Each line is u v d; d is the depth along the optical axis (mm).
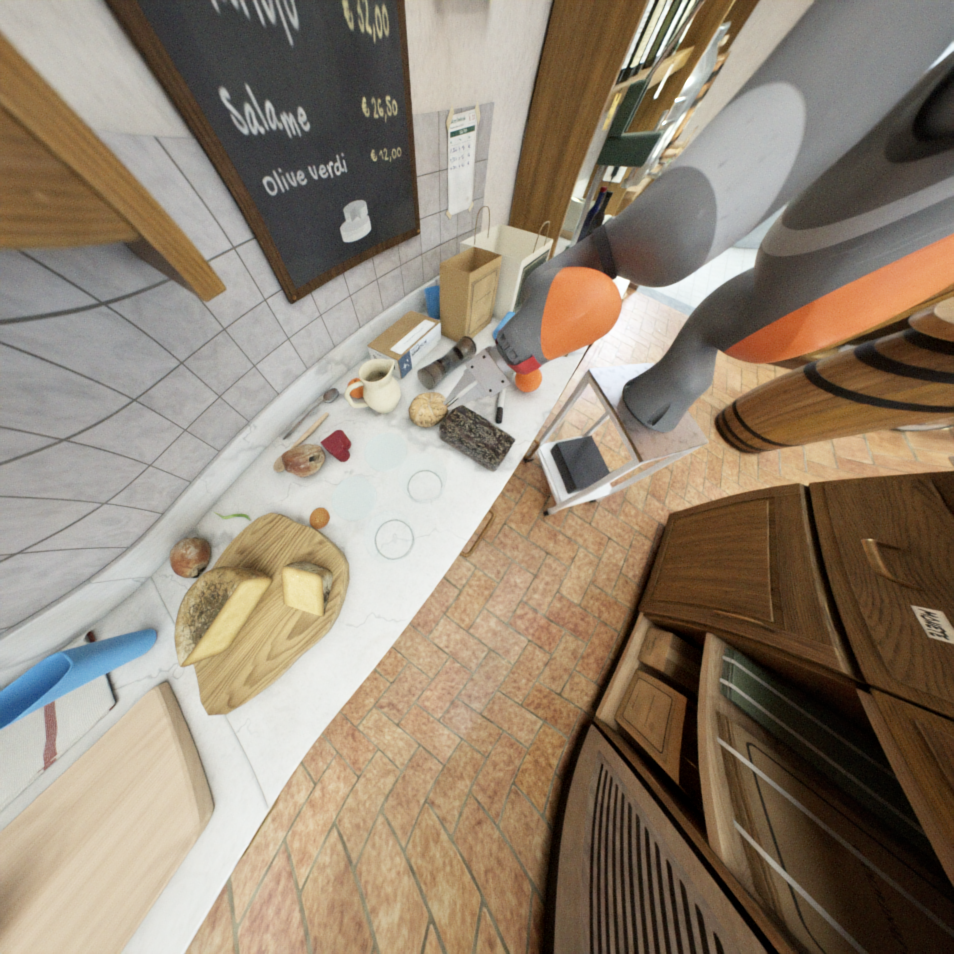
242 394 478
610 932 594
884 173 241
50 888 290
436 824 793
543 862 760
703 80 1189
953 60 232
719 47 1389
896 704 454
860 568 537
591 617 1135
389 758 886
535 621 1150
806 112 174
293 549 461
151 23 211
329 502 533
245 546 462
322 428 619
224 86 238
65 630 387
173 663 382
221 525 511
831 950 478
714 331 438
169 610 424
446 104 433
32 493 284
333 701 364
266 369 496
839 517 597
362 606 441
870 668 478
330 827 802
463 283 560
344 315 588
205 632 307
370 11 297
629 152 676
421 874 755
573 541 1319
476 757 880
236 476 558
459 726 943
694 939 514
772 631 565
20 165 118
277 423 590
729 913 495
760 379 1865
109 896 282
